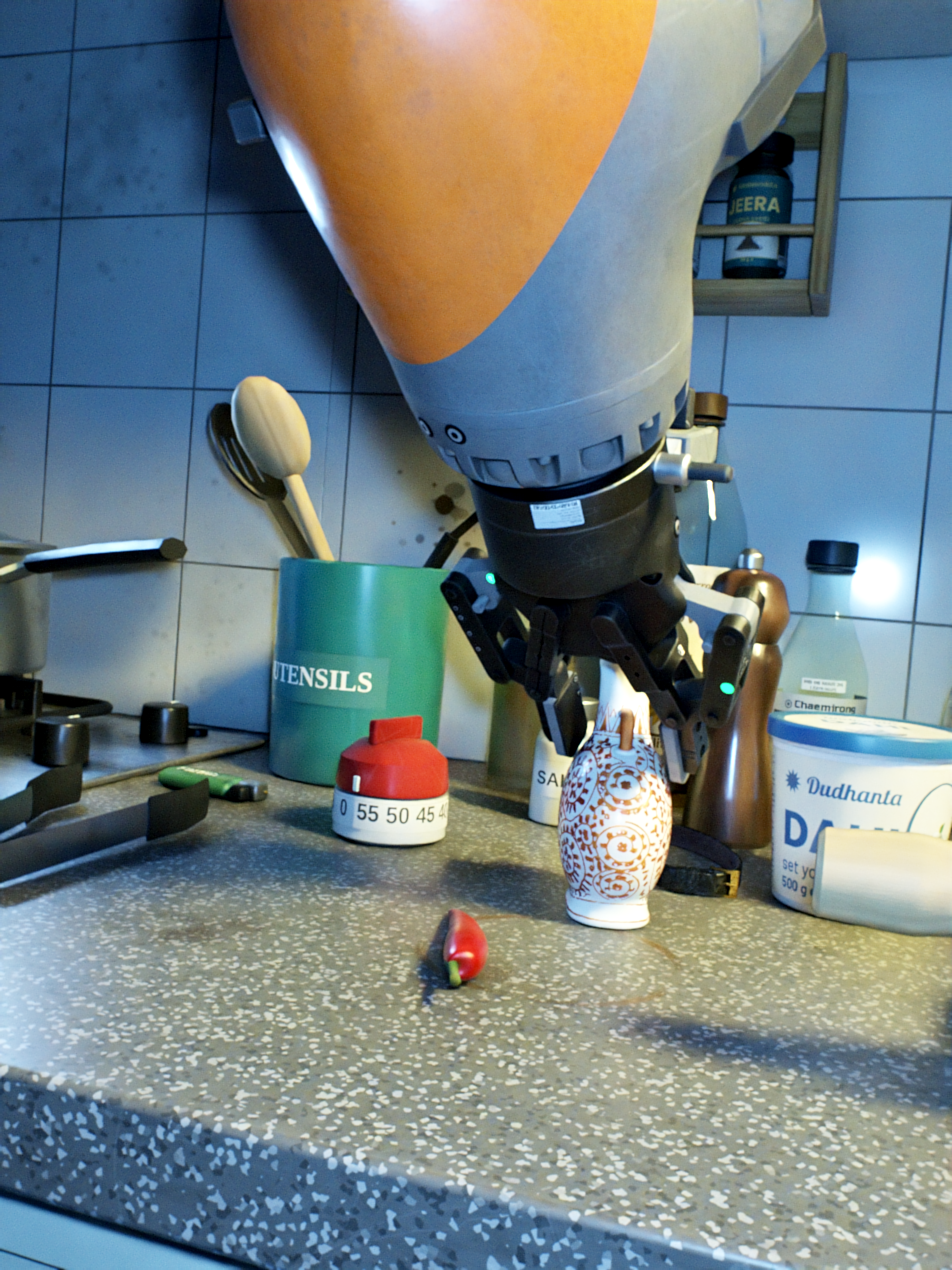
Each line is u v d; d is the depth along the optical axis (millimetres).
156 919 477
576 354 349
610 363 356
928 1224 286
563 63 289
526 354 347
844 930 538
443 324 344
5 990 389
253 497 991
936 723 825
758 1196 294
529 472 382
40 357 1056
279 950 451
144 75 1014
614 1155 310
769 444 856
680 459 407
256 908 502
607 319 345
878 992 456
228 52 988
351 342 959
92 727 917
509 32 282
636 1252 275
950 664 821
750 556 701
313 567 778
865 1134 333
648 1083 357
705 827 696
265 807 705
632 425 376
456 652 937
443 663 823
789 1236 276
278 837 633
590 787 506
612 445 384
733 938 513
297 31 290
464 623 508
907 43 799
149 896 507
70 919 468
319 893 533
